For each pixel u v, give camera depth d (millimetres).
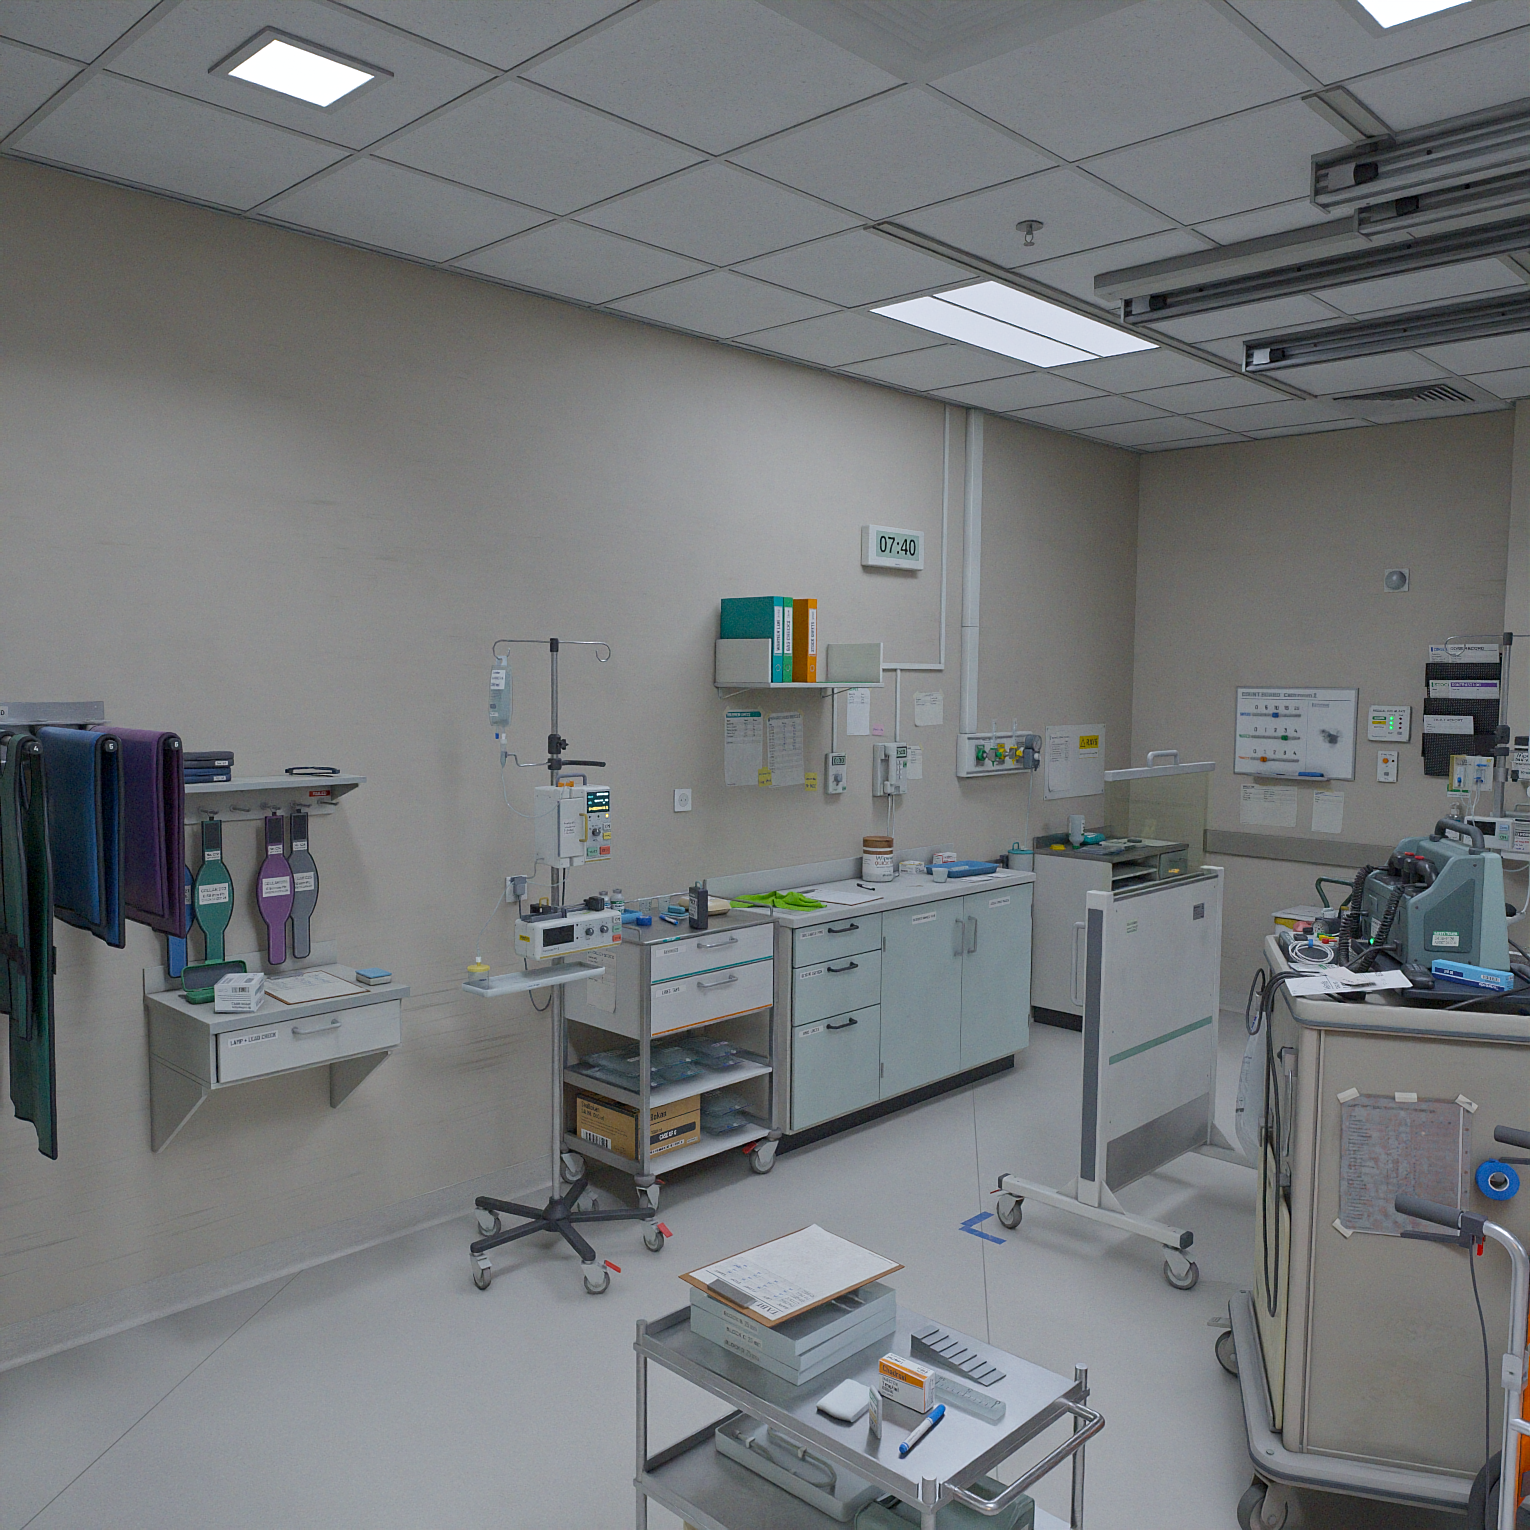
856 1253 2298
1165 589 7125
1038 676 6583
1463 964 2647
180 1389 3213
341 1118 3946
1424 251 3539
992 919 5595
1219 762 6961
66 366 3272
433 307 4002
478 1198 4085
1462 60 2600
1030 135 2976
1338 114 2827
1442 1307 2558
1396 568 6295
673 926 4397
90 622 3349
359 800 3924
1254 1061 3313
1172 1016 4231
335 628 3835
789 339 4814
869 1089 5053
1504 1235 1933
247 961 3690
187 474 3502
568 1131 4518
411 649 4019
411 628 4015
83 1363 3329
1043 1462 1862
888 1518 2010
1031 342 4822
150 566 3448
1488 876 2675
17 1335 3325
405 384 3950
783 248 3778
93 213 3295
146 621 3449
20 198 3176
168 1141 3478
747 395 4991
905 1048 5204
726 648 4895
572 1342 3455
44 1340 3372
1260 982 6866
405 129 2964
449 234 3688
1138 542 7221
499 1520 2728
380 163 3176
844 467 5420
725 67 2659
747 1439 2296
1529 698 5751
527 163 3170
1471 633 6081
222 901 3561
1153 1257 3993
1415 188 3004
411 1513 2748
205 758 3432
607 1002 4292
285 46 2570
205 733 3579
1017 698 6458
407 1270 3862
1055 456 6572
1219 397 5737
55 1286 3387
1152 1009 4127
